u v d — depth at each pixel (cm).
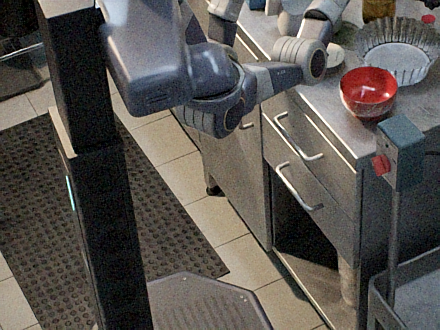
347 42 258.7
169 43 190.0
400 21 255.1
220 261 329.3
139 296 246.9
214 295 288.9
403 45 256.4
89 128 212.3
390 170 223.1
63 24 194.9
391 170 223.0
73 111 208.4
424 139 218.0
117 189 223.3
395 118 222.1
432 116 238.9
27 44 410.7
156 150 365.9
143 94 184.6
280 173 265.9
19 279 329.1
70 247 336.9
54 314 318.9
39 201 351.6
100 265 236.0
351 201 241.7
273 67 209.1
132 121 376.8
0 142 372.5
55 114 222.7
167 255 332.2
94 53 201.3
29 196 353.5
